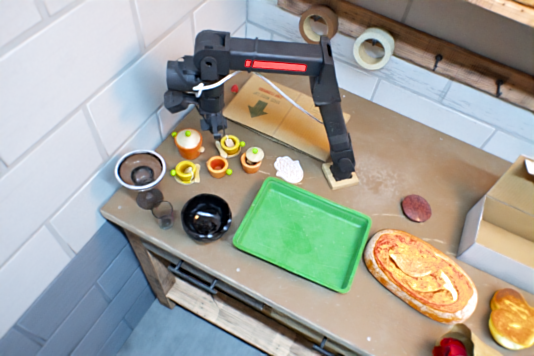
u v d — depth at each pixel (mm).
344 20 1211
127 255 1364
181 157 1177
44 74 730
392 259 996
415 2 1100
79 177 950
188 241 1038
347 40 1283
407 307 1019
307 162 1227
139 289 1594
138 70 975
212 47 775
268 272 1021
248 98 1320
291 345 1580
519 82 1113
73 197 963
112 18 822
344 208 1102
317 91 858
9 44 645
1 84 661
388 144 1311
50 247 966
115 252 1277
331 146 1050
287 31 1359
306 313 977
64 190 921
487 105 1231
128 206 1070
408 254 983
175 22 1025
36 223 884
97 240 1147
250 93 1333
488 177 1290
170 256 1154
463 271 995
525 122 1217
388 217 1158
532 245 1166
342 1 1176
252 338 1575
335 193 1179
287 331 1607
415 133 1353
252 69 817
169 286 1611
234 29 1347
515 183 1052
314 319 972
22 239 866
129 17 866
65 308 1150
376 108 1394
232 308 1627
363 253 1085
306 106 1329
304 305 987
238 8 1307
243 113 1280
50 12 685
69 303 1158
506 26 1043
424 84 1276
